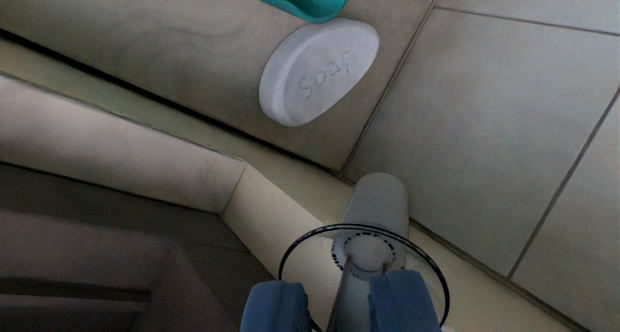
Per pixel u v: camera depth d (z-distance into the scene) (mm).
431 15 343
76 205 146
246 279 157
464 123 296
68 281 141
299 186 222
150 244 154
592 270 222
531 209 250
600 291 217
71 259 139
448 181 291
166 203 191
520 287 244
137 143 172
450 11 332
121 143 168
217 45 255
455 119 301
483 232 265
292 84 263
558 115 255
